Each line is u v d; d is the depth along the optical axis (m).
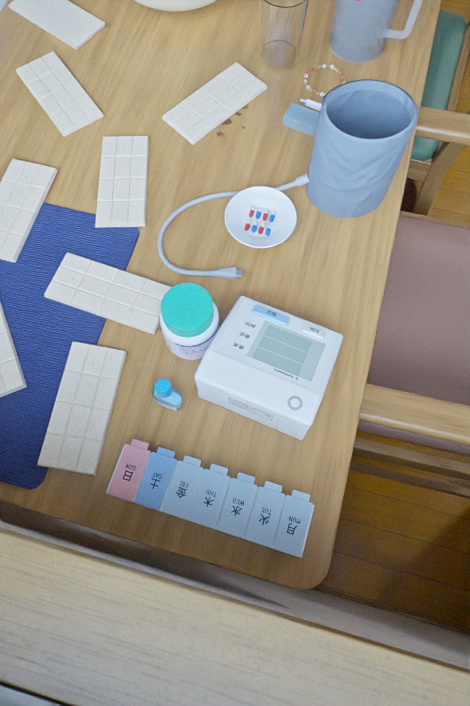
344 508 1.217
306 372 0.523
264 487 0.528
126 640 0.327
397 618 0.932
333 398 0.586
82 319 0.616
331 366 0.536
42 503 0.549
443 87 1.087
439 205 1.502
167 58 0.762
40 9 0.789
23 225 0.653
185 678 0.320
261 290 0.633
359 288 0.633
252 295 0.630
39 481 0.553
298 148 0.705
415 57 0.761
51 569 0.341
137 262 0.647
